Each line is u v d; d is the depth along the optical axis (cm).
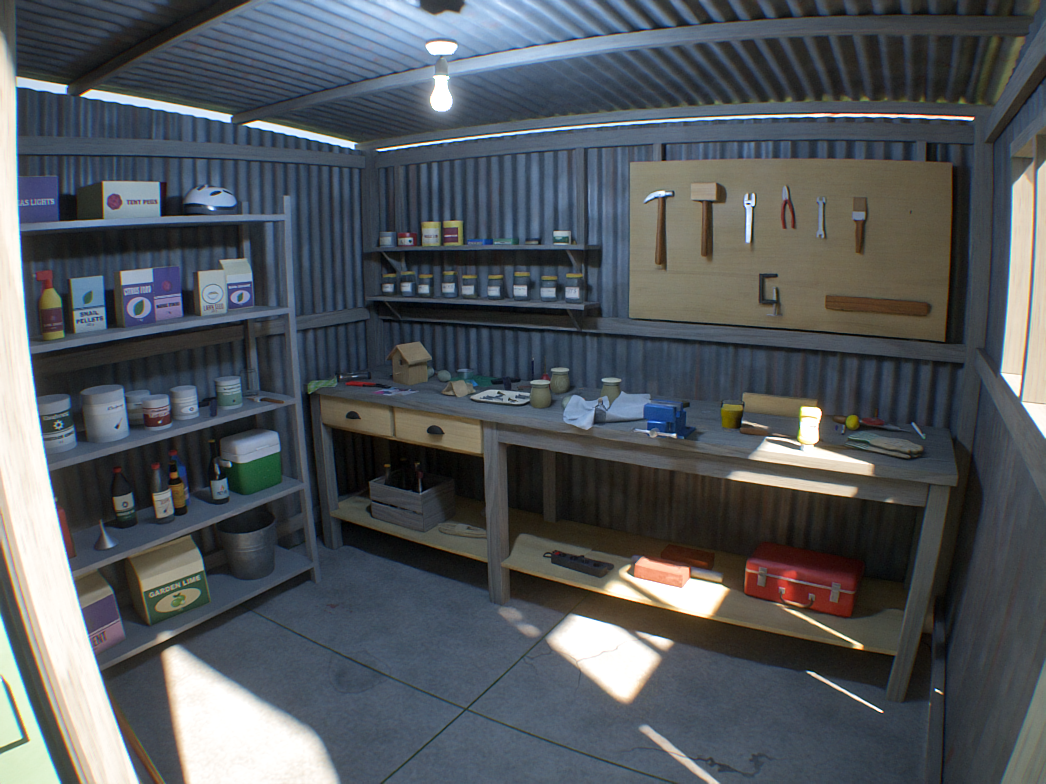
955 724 154.9
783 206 253.3
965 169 222.1
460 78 242.3
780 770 184.9
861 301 244.5
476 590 305.6
